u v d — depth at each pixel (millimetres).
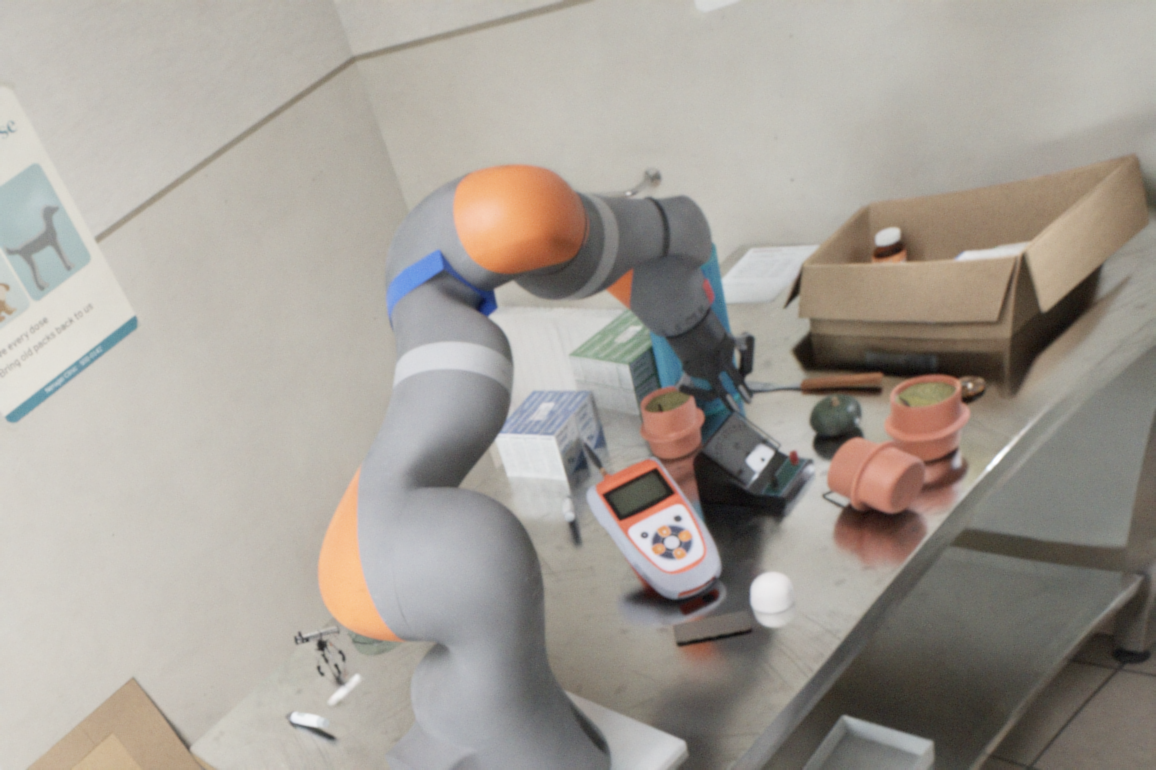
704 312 1465
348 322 2832
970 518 1445
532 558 1077
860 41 1737
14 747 2661
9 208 2242
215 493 2762
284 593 3003
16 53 2150
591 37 2068
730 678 1315
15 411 2389
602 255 1290
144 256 2448
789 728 1325
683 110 2026
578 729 1246
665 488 1477
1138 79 1591
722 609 1406
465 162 2555
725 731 1260
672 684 1351
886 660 2009
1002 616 1962
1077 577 1957
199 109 2411
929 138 1754
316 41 2520
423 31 2373
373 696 1597
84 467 2527
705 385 1708
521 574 1061
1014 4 1611
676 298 1443
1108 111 1620
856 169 1859
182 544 2754
